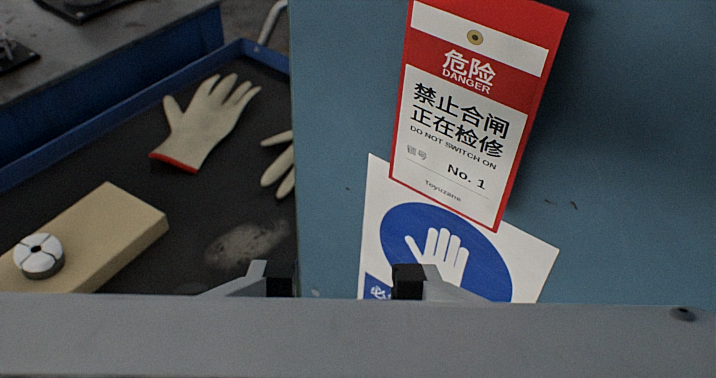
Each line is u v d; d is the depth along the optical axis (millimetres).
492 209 306
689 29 225
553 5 252
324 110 383
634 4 232
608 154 277
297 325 134
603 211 297
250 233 817
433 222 380
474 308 146
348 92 359
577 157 288
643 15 232
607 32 245
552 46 235
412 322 138
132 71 1080
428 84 284
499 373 119
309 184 442
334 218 448
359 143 381
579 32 252
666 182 267
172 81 1030
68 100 998
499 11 240
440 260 399
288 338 129
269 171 877
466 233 367
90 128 932
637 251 298
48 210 831
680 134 251
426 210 378
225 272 769
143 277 757
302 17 346
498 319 141
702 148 249
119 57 1042
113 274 754
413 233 399
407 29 274
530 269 351
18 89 893
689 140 250
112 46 989
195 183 883
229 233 816
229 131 955
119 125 971
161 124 977
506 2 236
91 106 1042
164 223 800
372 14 314
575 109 274
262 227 827
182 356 120
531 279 356
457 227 369
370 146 376
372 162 383
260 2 2869
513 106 262
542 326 138
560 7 251
